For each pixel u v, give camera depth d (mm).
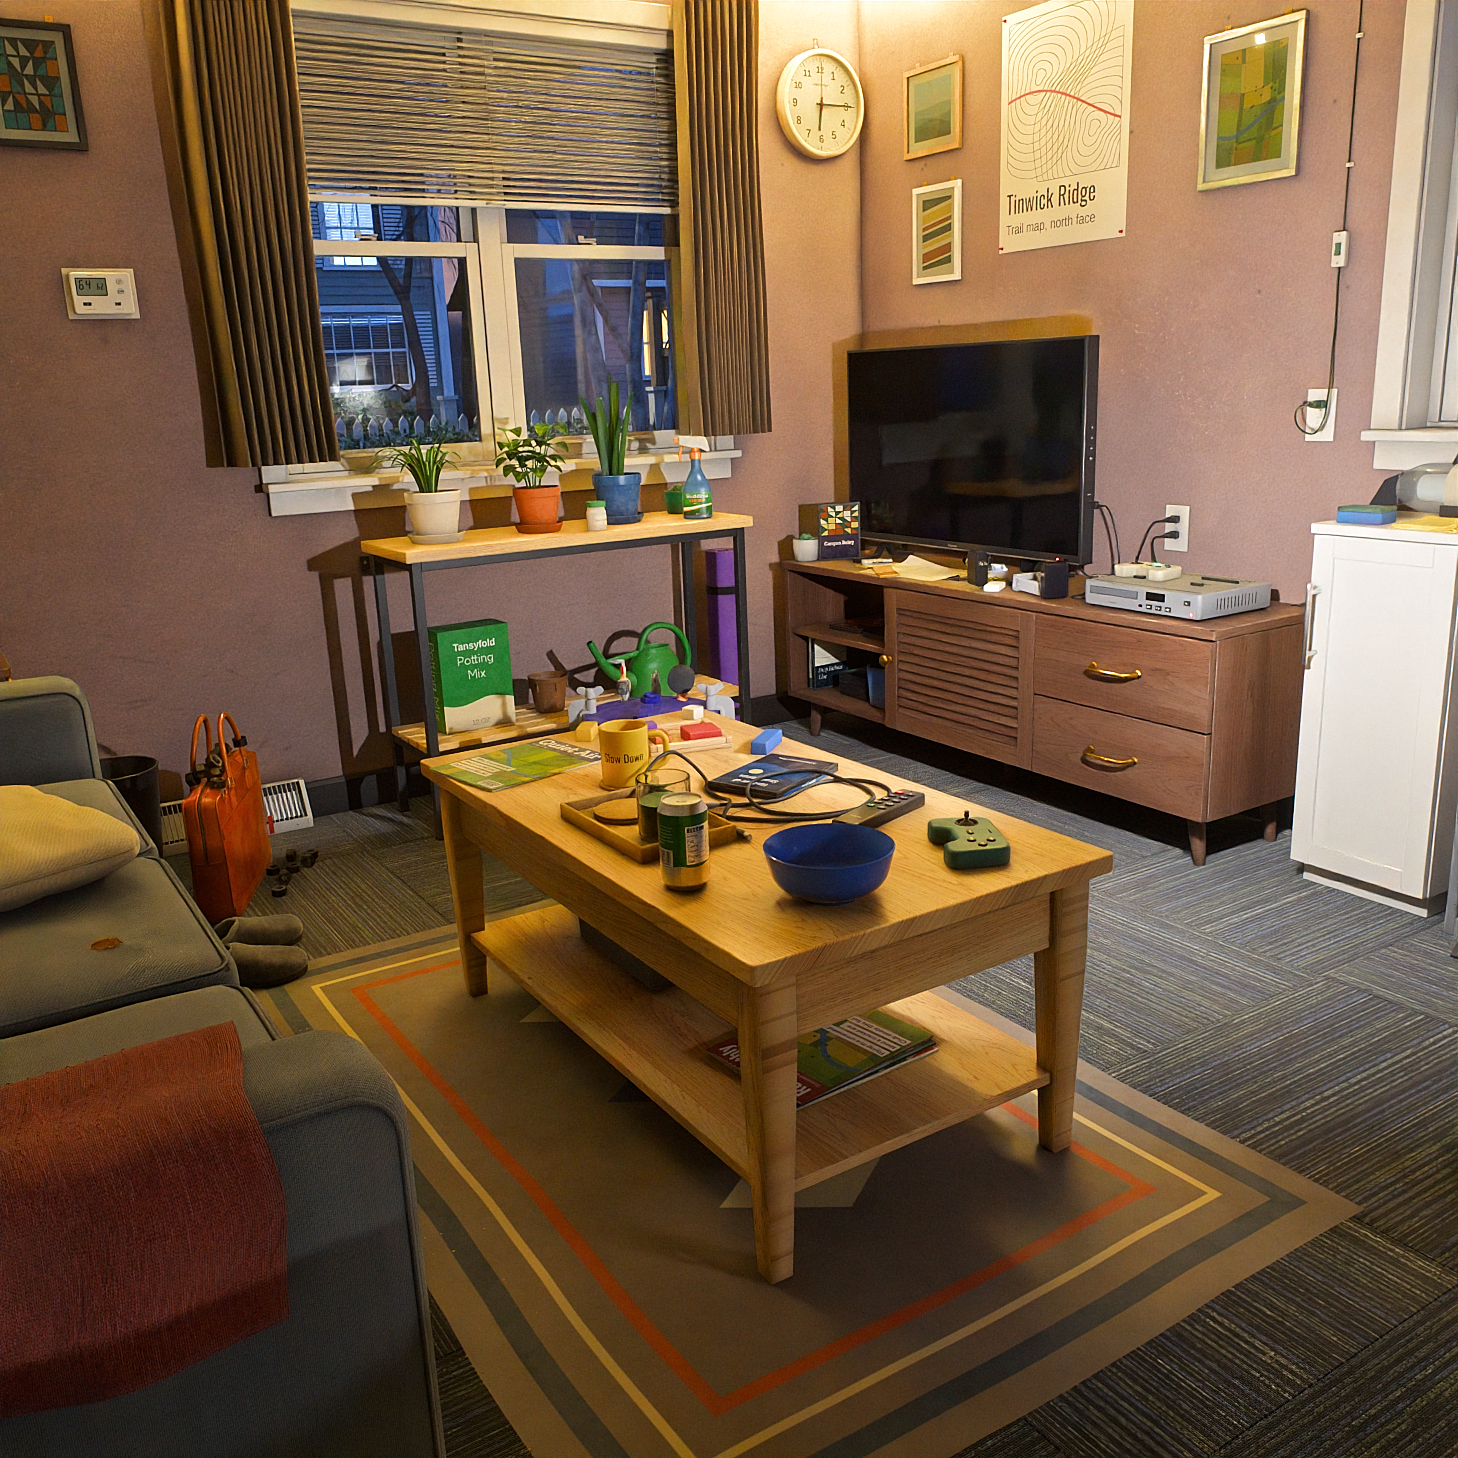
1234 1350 1529
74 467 3122
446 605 3687
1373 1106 2012
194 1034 1078
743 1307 1630
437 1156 1977
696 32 3654
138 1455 967
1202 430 3238
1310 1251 1692
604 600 3950
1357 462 2914
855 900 1682
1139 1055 2188
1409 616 2561
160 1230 902
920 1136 1770
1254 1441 1399
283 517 3402
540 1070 2214
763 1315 1614
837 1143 1738
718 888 1740
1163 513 3379
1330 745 2753
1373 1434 1402
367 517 3519
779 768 2211
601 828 1929
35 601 3134
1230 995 2381
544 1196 1869
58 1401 901
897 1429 1432
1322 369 2946
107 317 3093
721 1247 1744
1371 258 2809
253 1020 1534
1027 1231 1751
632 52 3702
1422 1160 1873
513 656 3827
